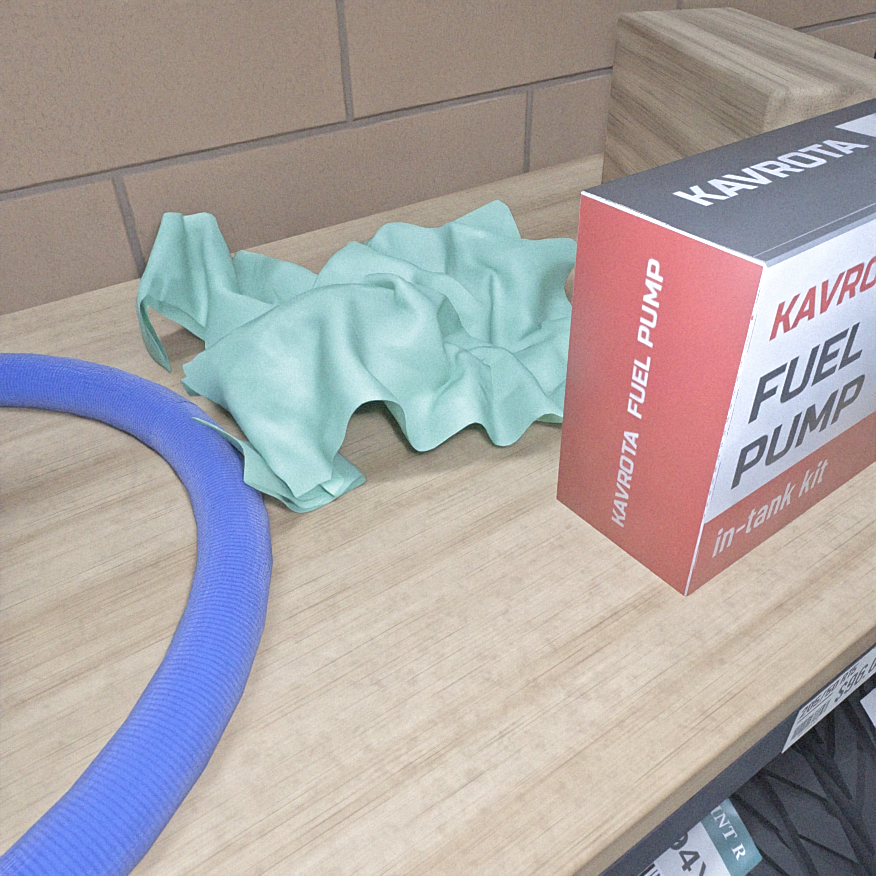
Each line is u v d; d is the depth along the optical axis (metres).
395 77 0.687
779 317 0.241
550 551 0.328
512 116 0.780
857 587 0.309
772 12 0.926
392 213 0.634
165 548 0.334
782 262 0.226
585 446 0.321
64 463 0.382
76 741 0.262
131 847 0.217
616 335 0.282
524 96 0.777
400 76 0.689
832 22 1.000
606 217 0.264
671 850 0.426
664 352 0.266
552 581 0.314
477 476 0.368
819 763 0.549
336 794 0.246
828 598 0.304
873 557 0.321
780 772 0.468
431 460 0.378
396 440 0.391
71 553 0.333
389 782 0.248
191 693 0.245
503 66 0.746
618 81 0.593
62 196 0.579
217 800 0.245
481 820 0.238
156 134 0.596
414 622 0.299
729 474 0.274
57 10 0.522
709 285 0.241
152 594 0.313
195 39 0.580
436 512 0.348
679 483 0.284
